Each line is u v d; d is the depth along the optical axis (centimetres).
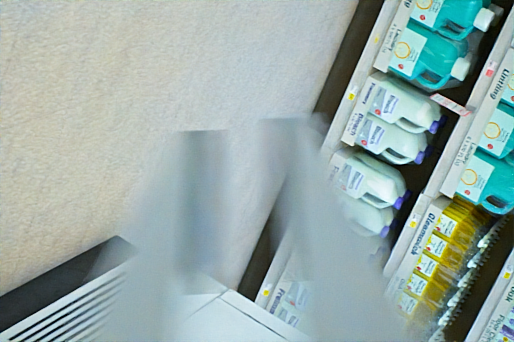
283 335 322.5
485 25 416.7
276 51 384.2
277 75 396.8
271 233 472.9
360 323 14.8
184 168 18.4
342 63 443.2
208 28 326.9
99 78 284.9
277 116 418.7
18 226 286.7
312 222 16.7
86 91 282.4
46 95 266.5
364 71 433.0
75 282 314.2
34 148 274.0
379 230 452.7
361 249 16.0
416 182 489.2
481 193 435.1
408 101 433.5
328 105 449.5
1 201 272.9
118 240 340.7
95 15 267.7
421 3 422.3
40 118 269.4
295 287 15.6
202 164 18.5
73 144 290.4
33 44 250.6
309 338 14.8
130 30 286.5
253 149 413.8
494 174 431.5
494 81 422.6
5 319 289.3
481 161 433.3
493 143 428.7
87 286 308.9
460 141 429.6
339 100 447.1
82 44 269.2
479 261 448.6
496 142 428.1
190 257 16.6
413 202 491.8
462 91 471.9
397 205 446.8
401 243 448.4
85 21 265.1
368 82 437.2
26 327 284.3
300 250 16.2
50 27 253.2
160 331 15.4
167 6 297.6
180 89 331.2
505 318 443.6
